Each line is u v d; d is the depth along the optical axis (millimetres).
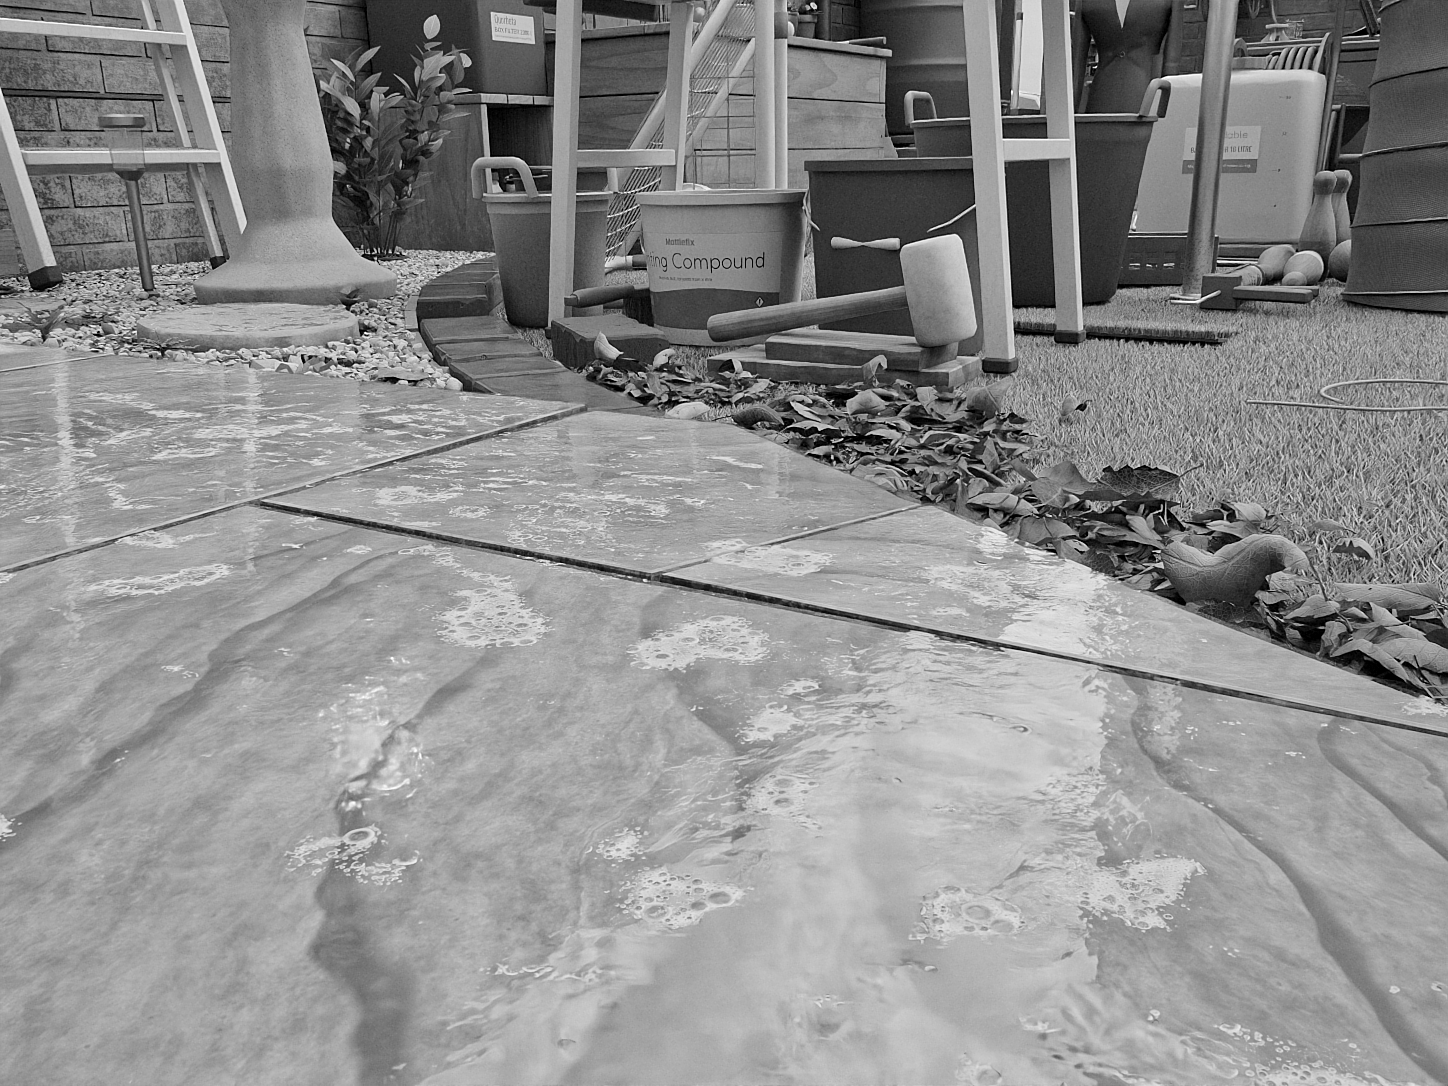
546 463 746
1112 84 5108
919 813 339
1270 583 667
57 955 289
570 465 740
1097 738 379
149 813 351
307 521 634
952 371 1334
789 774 362
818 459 943
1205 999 263
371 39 3029
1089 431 1126
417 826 340
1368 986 266
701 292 1666
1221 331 1628
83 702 425
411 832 337
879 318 1533
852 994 267
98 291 2140
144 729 404
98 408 948
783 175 2795
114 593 534
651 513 632
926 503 827
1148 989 267
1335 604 604
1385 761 361
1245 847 319
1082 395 1314
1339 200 2357
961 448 1002
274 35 1818
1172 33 4976
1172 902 297
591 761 374
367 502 665
